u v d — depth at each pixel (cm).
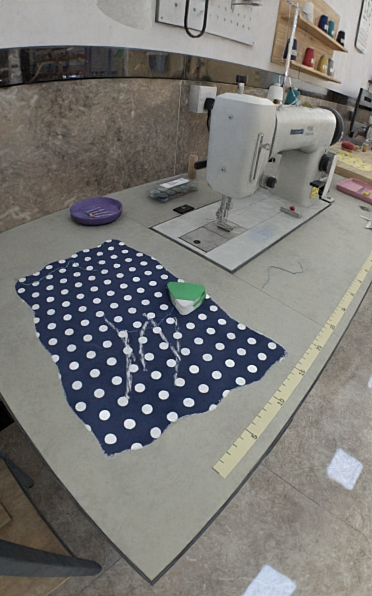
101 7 23.7
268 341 35.2
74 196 74.4
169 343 33.8
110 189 82.3
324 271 48.4
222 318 37.6
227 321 37.3
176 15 64.5
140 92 71.7
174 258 47.0
